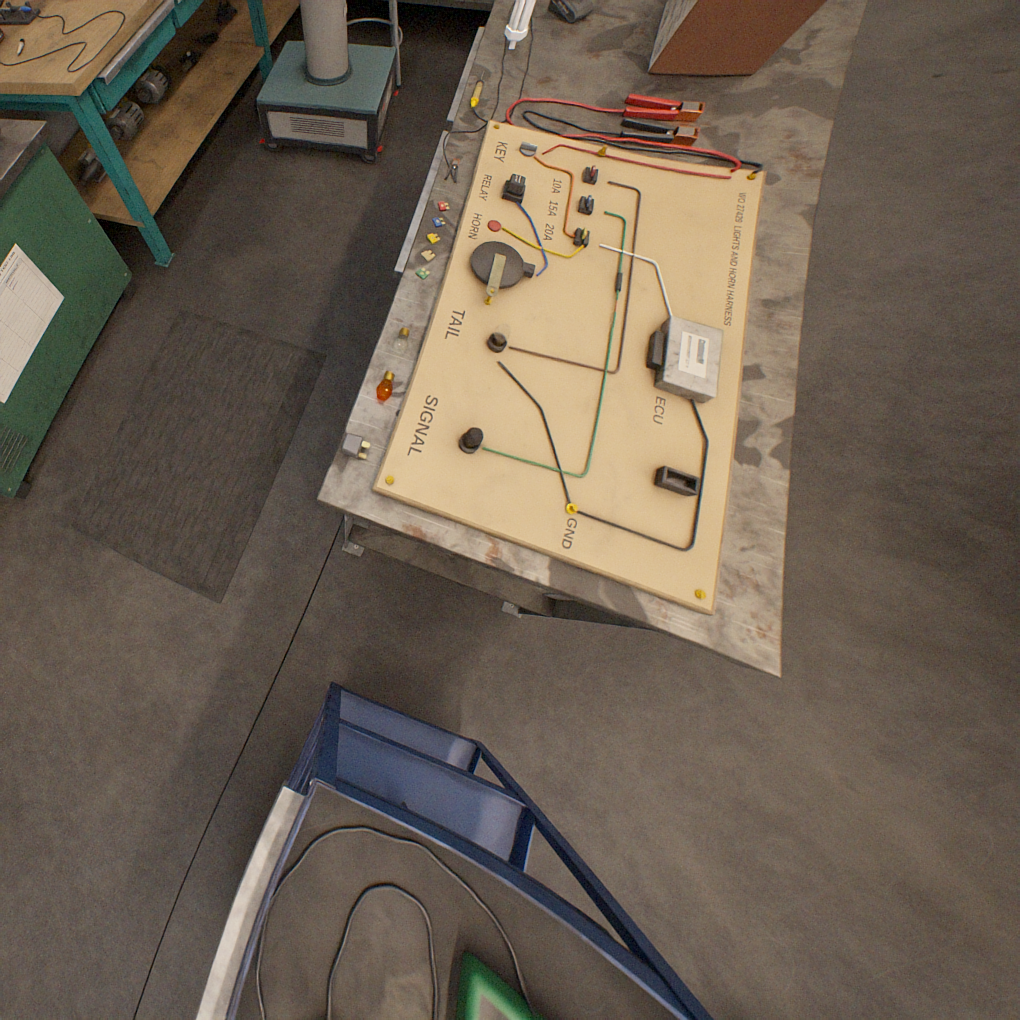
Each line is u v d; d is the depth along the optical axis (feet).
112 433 5.857
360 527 4.123
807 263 2.266
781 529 1.883
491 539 2.135
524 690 4.107
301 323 5.895
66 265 5.104
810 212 2.360
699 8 2.572
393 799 2.761
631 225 2.470
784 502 1.915
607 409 2.162
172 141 6.224
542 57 3.134
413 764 2.816
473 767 3.556
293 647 4.677
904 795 3.487
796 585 3.955
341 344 5.707
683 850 3.517
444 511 2.166
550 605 3.589
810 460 4.272
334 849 1.842
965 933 3.295
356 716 3.959
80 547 5.437
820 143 2.493
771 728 3.667
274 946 1.760
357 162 6.644
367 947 1.709
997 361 4.350
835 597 3.889
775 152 2.525
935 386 4.341
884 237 4.914
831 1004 3.256
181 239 6.696
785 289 2.239
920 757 3.538
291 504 5.184
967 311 4.534
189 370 5.923
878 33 5.842
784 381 2.087
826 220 5.093
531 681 4.122
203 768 4.389
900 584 3.868
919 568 3.890
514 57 3.181
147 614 5.046
